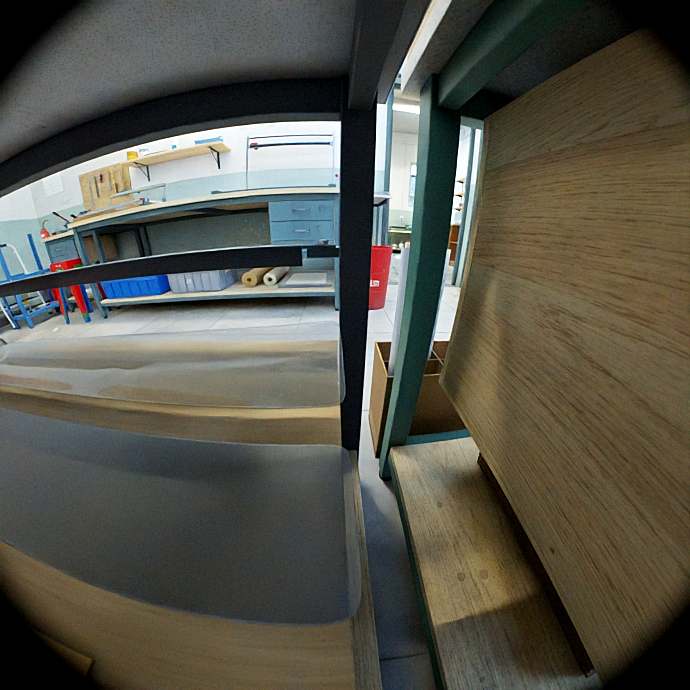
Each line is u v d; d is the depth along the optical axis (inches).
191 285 57.44
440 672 5.23
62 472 4.02
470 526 11.08
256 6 3.23
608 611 2.44
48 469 3.93
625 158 2.91
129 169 60.92
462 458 15.69
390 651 8.39
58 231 51.23
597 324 4.27
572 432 4.82
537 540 5.21
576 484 4.41
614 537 3.03
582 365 4.70
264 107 7.08
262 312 61.01
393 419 15.62
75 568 2.33
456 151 8.14
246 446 6.07
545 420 5.83
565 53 3.79
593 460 4.07
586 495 4.04
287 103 7.10
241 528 4.02
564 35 3.19
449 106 7.01
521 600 7.06
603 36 2.64
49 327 50.15
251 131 62.08
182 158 62.93
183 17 3.02
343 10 3.60
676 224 2.28
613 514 3.23
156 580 2.72
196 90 6.32
